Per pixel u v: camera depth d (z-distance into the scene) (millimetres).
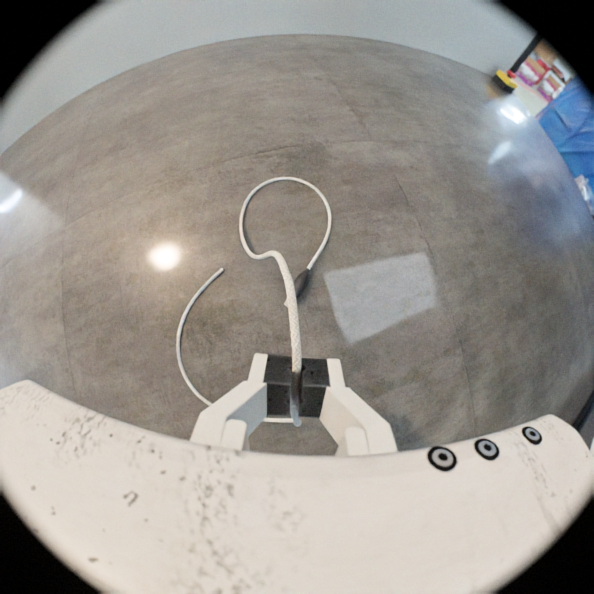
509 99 430
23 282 205
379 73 338
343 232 254
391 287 247
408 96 328
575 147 532
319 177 266
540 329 261
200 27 278
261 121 279
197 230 241
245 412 68
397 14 298
